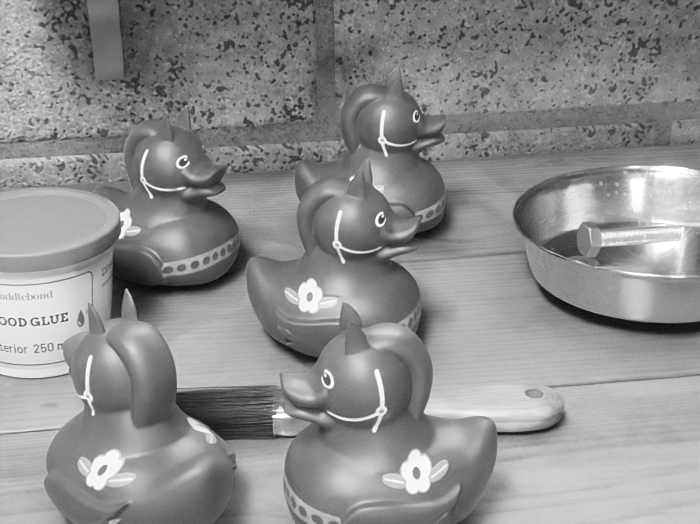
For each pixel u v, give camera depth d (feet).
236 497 2.204
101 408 2.053
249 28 3.248
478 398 2.355
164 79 3.264
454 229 3.053
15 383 2.514
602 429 2.359
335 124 3.364
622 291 2.571
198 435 2.105
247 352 2.600
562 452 2.301
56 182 3.318
